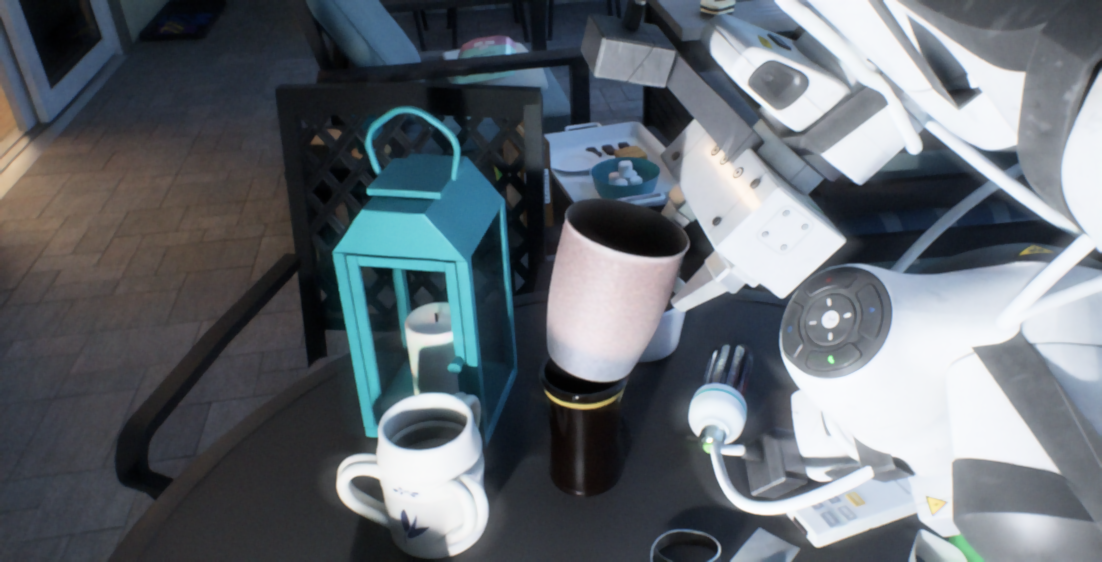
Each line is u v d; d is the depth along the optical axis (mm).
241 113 3991
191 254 2913
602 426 906
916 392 532
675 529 902
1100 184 251
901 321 507
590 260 552
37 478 2063
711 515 916
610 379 599
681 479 960
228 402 2253
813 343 532
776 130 530
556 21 5049
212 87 4300
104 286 2764
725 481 665
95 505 1980
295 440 1042
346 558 891
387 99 1578
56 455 2125
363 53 2590
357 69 2572
